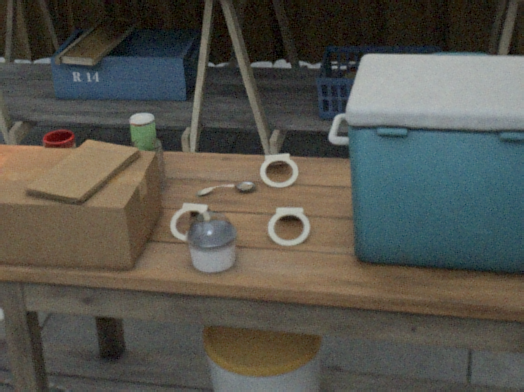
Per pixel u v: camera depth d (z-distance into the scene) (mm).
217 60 4587
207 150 4349
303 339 2357
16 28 4800
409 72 2094
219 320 2099
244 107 4035
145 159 2254
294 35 4476
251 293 2049
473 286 1982
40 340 2278
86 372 2698
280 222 2238
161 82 4131
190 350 3200
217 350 2348
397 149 1982
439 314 1962
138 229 2161
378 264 2070
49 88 4364
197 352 3188
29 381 2264
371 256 2066
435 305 1958
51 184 2157
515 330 1945
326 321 2039
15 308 2213
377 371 3044
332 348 3151
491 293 1958
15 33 4687
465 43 4314
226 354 2333
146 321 3348
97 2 4649
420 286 1995
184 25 4591
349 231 2184
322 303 2016
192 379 2637
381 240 2050
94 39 4286
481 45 4296
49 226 2134
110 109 4126
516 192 1950
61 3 4690
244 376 2288
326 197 2313
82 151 2277
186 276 2089
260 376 2272
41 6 4565
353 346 3151
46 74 4501
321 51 4460
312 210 2270
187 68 4145
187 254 2159
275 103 4045
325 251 2126
